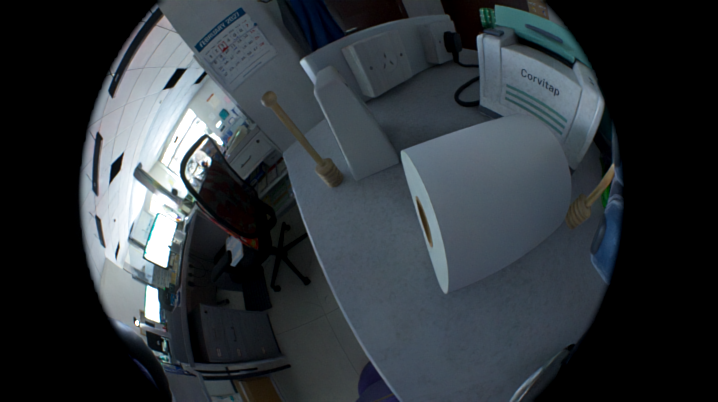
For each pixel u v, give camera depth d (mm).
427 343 64
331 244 133
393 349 70
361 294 101
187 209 908
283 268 1175
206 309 542
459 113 144
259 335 721
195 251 1058
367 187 148
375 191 142
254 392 295
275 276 1050
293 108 968
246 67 618
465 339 54
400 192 130
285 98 894
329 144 215
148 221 3152
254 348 613
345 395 453
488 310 56
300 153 239
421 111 172
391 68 180
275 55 659
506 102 84
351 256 120
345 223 138
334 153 198
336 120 102
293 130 114
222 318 602
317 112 1071
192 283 777
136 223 2217
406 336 72
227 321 618
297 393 502
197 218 928
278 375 629
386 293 94
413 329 73
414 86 212
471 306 64
